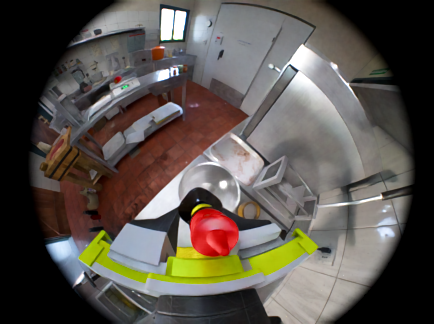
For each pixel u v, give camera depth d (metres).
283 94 0.240
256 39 0.712
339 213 0.212
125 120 1.272
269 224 0.070
